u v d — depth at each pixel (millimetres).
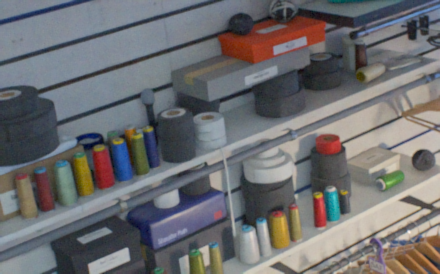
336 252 3203
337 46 2981
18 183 2162
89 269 2405
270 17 2798
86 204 2248
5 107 2125
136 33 2499
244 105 2773
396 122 3245
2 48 2269
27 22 2294
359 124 3129
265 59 2570
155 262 2530
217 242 2651
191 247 2595
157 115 2412
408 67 2922
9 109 2127
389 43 3131
